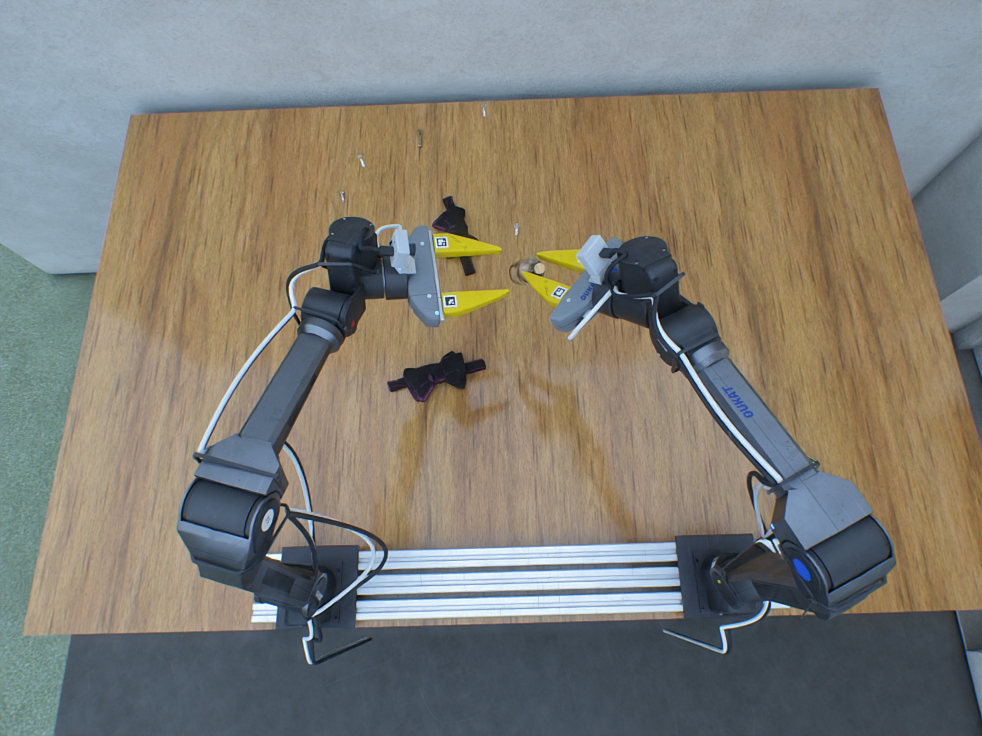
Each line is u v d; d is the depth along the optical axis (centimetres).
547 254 88.7
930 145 158.2
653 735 161.8
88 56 123.8
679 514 104.9
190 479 108.6
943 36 125.3
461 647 169.7
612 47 125.8
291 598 80.1
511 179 127.6
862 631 168.9
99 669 169.7
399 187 127.5
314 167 129.5
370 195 127.0
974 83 138.0
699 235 122.4
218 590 102.4
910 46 127.6
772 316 116.4
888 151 127.9
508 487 107.0
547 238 122.9
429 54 126.1
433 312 82.1
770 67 132.0
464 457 108.9
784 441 62.2
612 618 99.8
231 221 125.7
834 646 167.8
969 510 104.1
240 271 121.9
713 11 118.3
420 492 107.0
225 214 126.2
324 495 107.2
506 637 170.3
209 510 61.3
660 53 127.6
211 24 117.7
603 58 128.4
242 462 63.6
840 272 119.1
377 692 166.5
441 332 116.7
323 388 113.6
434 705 165.2
